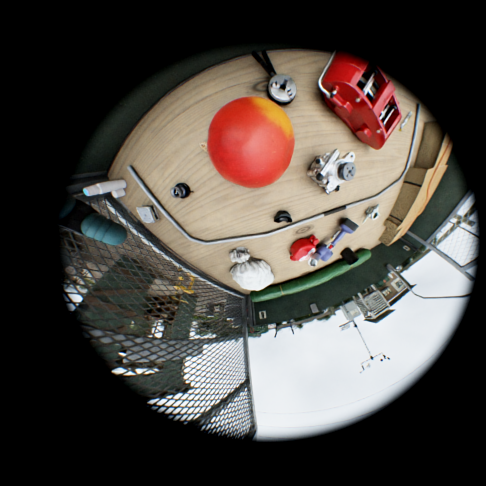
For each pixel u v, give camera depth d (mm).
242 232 329
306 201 283
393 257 509
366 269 586
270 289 656
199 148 141
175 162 144
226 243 351
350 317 1085
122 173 96
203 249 353
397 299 909
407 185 216
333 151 132
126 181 114
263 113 52
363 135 112
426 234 296
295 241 404
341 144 162
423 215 296
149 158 111
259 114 52
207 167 176
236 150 77
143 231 220
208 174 188
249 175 111
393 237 445
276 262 492
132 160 92
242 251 393
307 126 136
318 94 76
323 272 611
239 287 668
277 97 80
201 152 149
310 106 100
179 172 163
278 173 126
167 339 146
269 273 474
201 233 301
